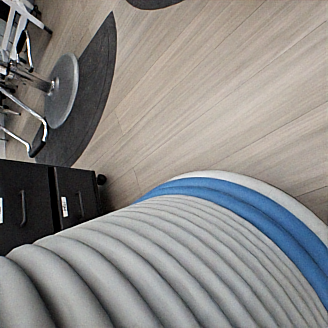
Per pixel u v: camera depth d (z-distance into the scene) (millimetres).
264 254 192
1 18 1840
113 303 102
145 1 752
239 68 500
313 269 206
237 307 124
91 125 959
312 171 389
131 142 763
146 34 745
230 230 210
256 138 462
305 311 165
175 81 636
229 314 123
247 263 176
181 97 616
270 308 144
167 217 214
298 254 215
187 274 130
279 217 270
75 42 1163
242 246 187
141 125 731
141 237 159
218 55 541
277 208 276
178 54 635
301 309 165
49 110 1286
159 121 672
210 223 208
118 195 796
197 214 235
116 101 847
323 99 385
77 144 1044
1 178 492
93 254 131
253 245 198
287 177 416
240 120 489
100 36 956
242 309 124
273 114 441
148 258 143
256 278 156
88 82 1007
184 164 592
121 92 827
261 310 133
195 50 592
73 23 1199
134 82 775
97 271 118
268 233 233
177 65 635
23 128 1784
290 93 422
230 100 510
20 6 1310
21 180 529
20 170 537
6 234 453
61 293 100
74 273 113
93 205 694
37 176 570
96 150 930
